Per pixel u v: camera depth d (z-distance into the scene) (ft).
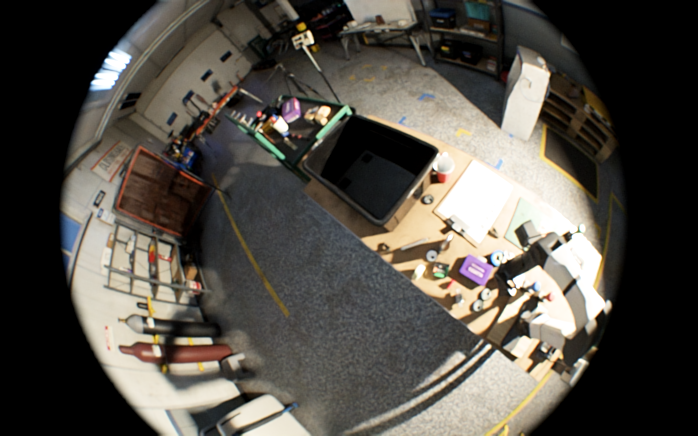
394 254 2.371
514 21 2.280
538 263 0.890
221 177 10.542
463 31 4.084
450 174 2.208
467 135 4.976
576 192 2.715
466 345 3.226
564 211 2.893
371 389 3.647
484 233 1.948
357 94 7.788
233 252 7.486
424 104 6.066
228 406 3.670
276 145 3.806
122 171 7.287
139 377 1.759
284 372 4.695
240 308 6.297
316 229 6.057
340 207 2.947
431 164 1.810
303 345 4.842
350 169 3.100
